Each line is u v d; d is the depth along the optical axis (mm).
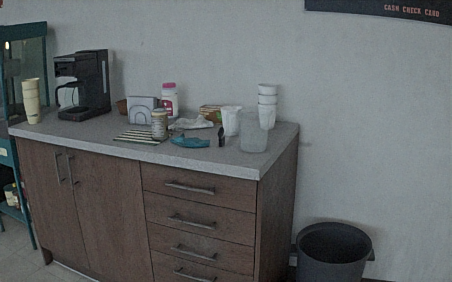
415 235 1641
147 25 1887
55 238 1865
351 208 1742
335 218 1791
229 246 1384
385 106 1541
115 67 2047
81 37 2089
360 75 1548
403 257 1697
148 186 1453
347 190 1725
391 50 1459
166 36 1863
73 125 1711
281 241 1682
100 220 1640
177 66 1889
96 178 1565
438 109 1442
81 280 1927
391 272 1746
